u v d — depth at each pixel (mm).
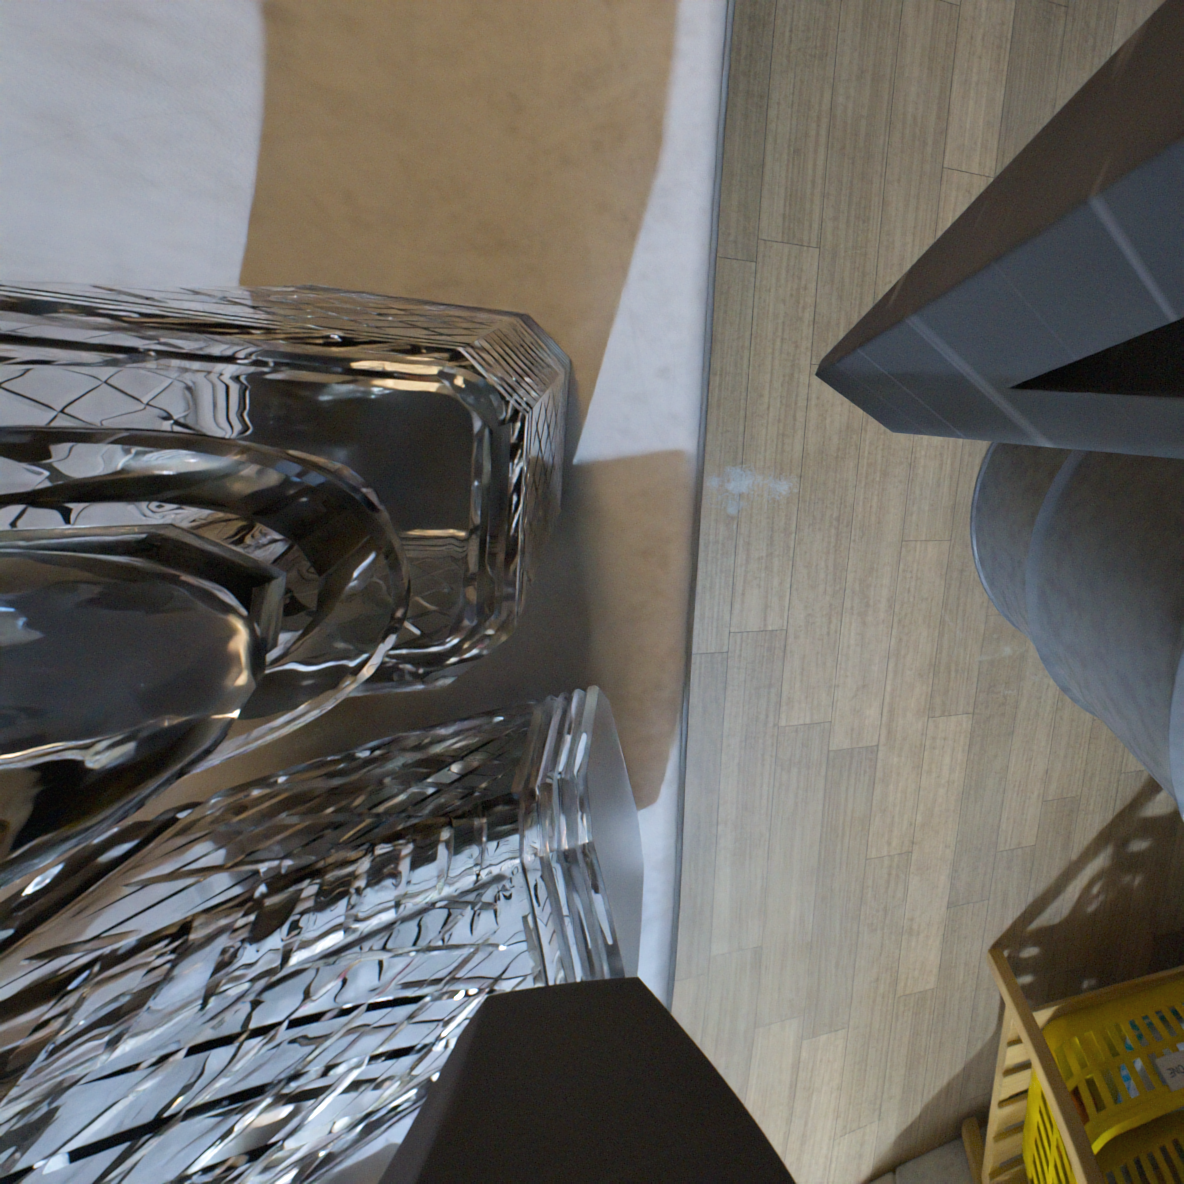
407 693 194
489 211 180
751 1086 1164
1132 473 812
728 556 983
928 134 970
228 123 163
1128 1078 1305
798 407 977
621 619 211
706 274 203
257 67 163
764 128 896
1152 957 1452
